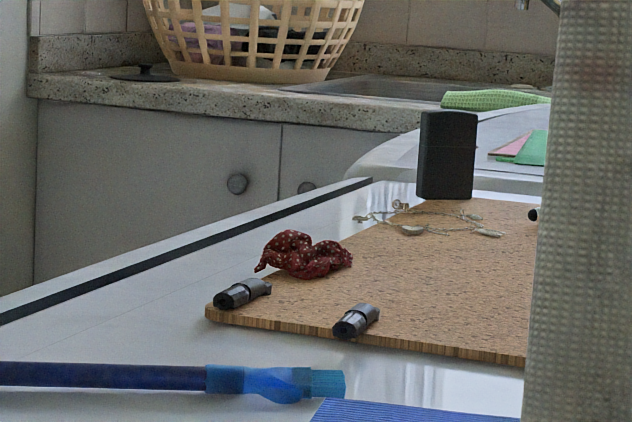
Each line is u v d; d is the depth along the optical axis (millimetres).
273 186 2234
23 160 2347
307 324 570
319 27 2379
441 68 2718
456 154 910
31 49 2321
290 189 2225
